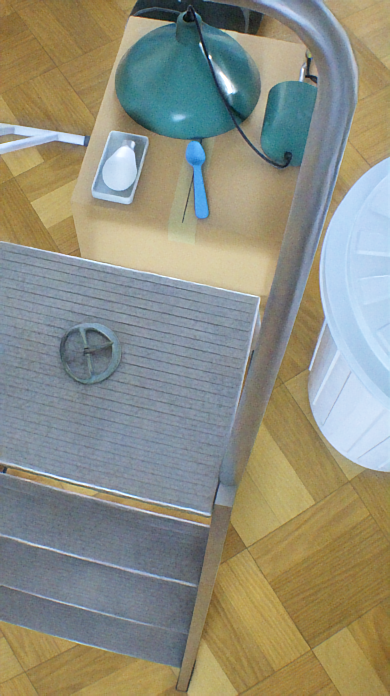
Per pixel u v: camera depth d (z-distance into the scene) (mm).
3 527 965
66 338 858
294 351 1648
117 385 835
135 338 857
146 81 1408
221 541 821
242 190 1366
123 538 950
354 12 2056
